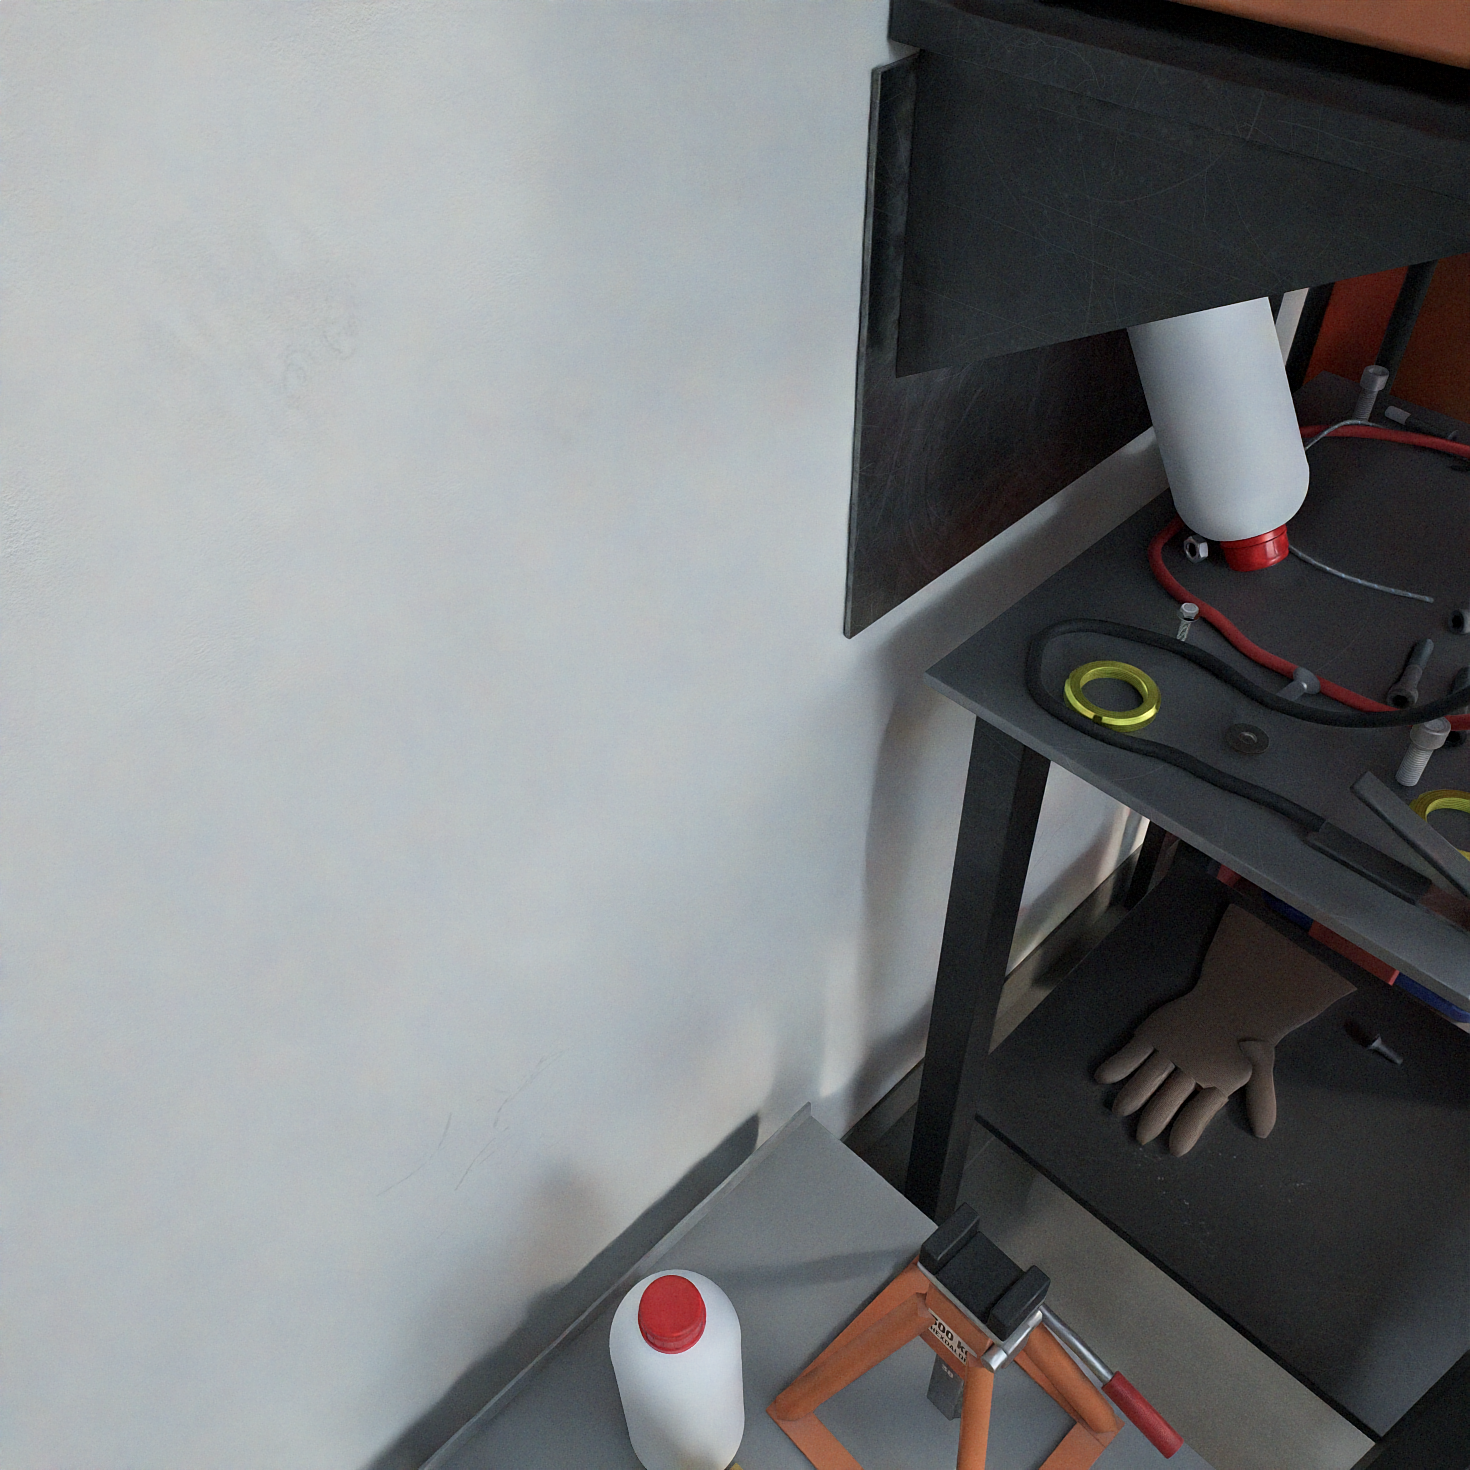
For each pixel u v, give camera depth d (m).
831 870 1.030
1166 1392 1.271
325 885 0.625
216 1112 0.650
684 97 0.543
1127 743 0.773
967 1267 0.804
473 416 0.547
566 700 0.686
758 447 0.696
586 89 0.507
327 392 0.492
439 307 0.509
